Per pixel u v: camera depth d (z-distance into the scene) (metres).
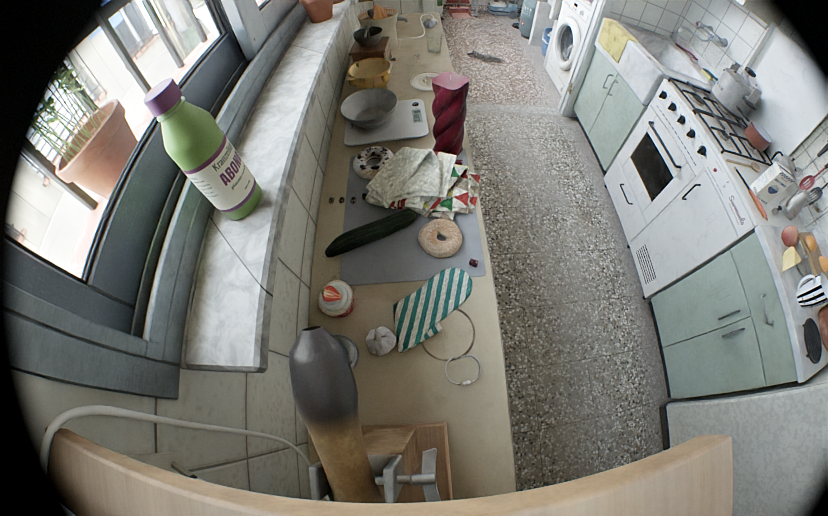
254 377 0.347
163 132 0.152
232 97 0.278
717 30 0.872
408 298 0.560
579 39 1.600
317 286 0.577
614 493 0.072
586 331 1.435
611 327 1.441
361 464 0.210
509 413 0.495
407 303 0.553
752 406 0.683
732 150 0.842
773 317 0.639
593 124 1.723
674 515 0.067
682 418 1.075
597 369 1.363
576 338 1.423
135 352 0.154
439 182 0.602
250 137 0.307
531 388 1.337
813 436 0.386
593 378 1.347
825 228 0.605
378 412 0.493
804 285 0.535
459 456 0.467
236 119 0.295
